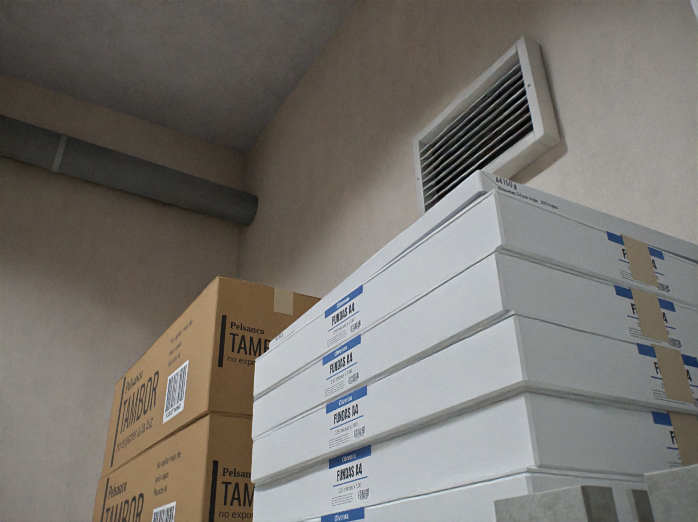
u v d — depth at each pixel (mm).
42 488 1516
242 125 2154
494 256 308
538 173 941
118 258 1863
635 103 815
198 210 1980
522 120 966
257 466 502
